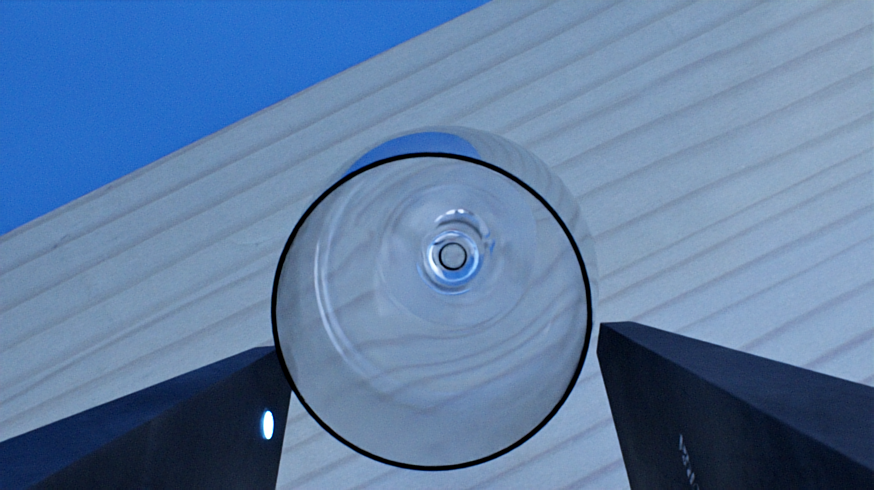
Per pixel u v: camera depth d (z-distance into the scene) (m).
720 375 0.080
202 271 0.596
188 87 0.599
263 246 0.596
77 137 0.593
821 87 0.565
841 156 0.536
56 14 0.490
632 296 0.518
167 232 0.620
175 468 0.084
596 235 0.545
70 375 0.576
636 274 0.525
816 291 0.495
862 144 0.537
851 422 0.057
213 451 0.096
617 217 0.548
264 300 0.573
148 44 0.545
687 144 0.565
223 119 0.650
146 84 0.577
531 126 0.599
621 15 0.633
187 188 0.638
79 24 0.504
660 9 0.628
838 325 0.482
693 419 0.083
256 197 0.619
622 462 0.470
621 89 0.599
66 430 0.076
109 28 0.518
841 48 0.577
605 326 0.131
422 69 0.648
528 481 0.476
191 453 0.089
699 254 0.523
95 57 0.534
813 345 0.480
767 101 0.568
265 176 0.627
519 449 0.486
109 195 0.651
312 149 0.631
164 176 0.649
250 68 0.611
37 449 0.068
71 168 0.620
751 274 0.509
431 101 0.630
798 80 0.571
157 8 0.521
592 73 0.611
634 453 0.115
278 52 0.609
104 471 0.067
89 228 0.639
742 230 0.525
